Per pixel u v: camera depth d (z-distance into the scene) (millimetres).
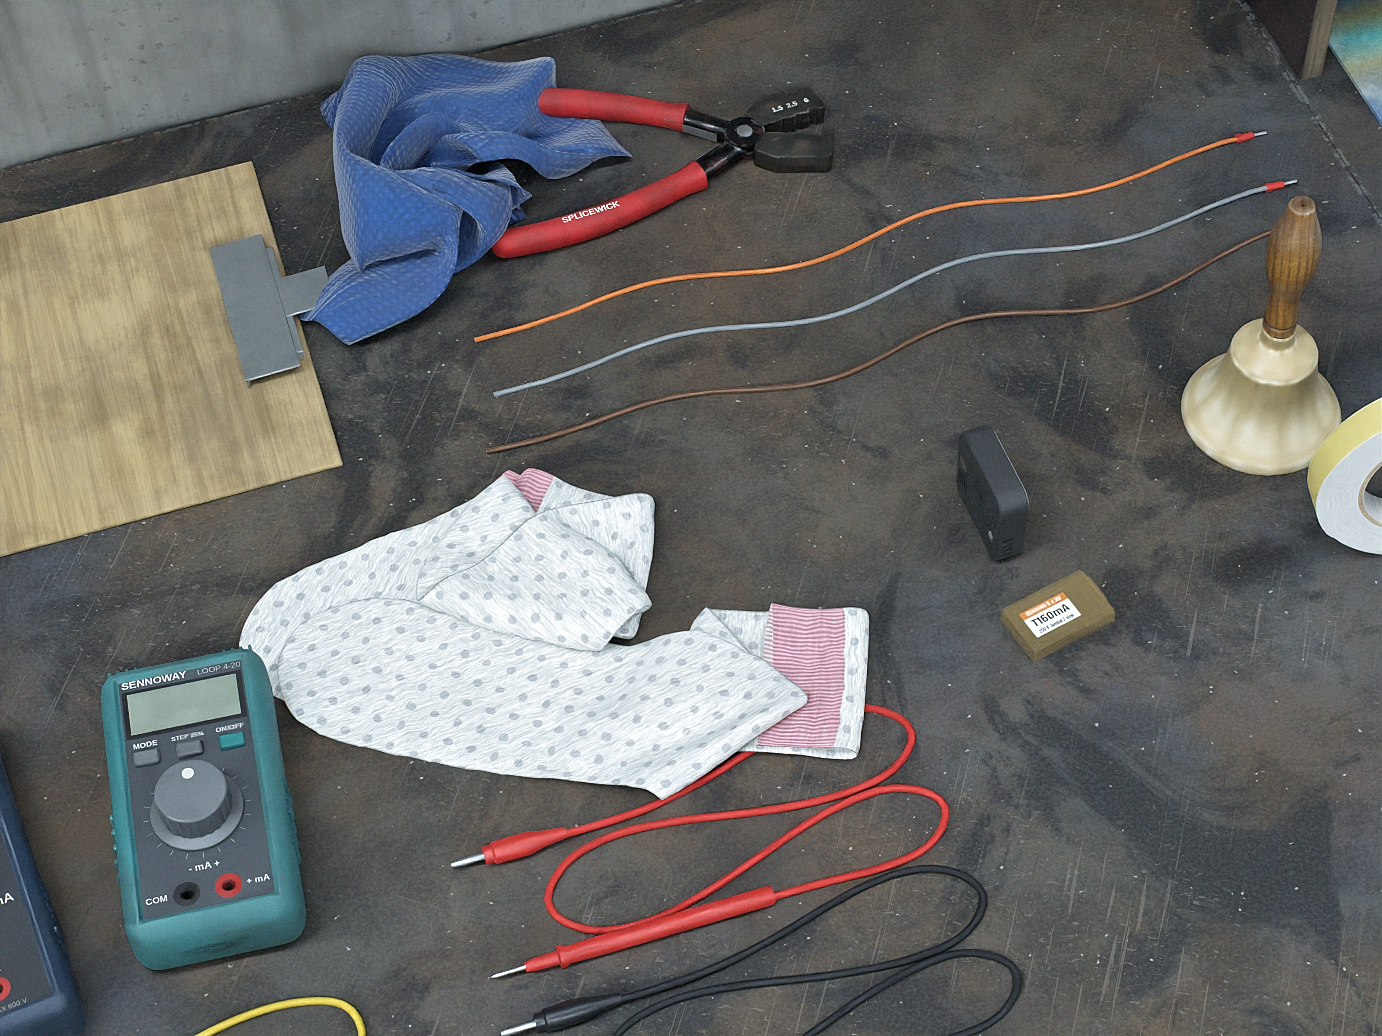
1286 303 1312
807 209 1490
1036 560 1344
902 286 1452
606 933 1218
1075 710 1291
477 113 1512
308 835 1263
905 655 1312
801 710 1286
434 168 1449
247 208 1499
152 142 1537
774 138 1505
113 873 1254
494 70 1557
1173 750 1276
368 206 1426
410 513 1374
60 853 1261
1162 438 1387
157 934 1192
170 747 1248
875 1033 1194
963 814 1259
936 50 1562
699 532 1361
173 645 1330
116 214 1500
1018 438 1390
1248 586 1330
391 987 1214
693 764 1261
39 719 1306
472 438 1401
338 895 1243
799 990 1207
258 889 1202
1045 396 1406
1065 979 1206
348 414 1414
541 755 1282
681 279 1461
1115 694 1295
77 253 1483
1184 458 1379
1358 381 1406
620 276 1465
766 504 1370
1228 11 1574
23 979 1181
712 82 1552
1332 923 1219
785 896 1233
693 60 1563
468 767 1280
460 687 1307
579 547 1330
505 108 1510
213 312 1454
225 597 1346
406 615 1328
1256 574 1335
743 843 1253
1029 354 1423
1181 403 1398
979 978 1208
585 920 1232
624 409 1406
